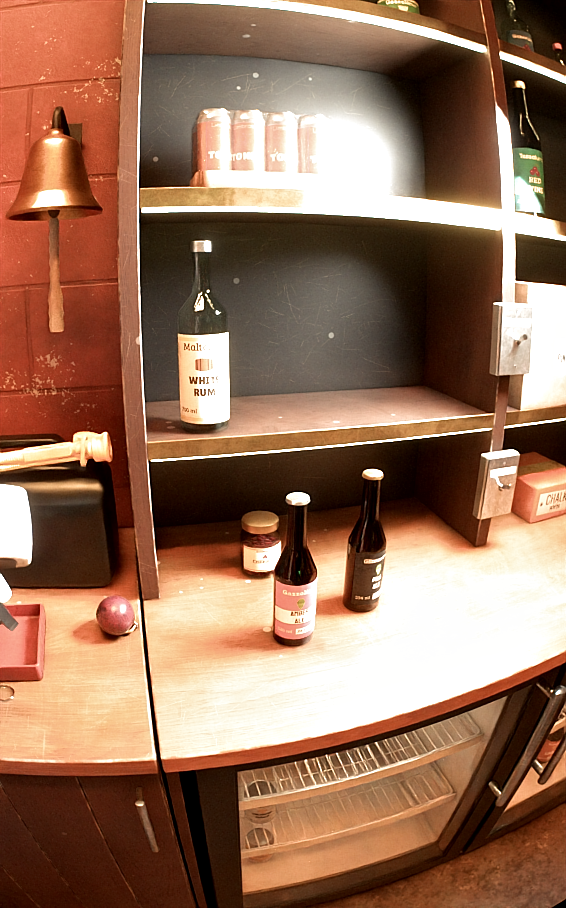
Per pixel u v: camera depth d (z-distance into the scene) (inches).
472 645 26.47
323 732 21.26
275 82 36.97
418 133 40.19
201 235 38.64
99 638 28.36
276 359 41.94
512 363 33.28
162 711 22.77
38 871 22.09
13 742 19.31
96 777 20.48
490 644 26.27
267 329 41.27
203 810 22.83
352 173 39.88
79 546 32.59
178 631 29.49
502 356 32.97
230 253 39.39
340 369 43.25
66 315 38.35
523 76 33.23
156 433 32.60
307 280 41.07
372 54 34.06
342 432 32.83
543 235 33.50
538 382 36.16
